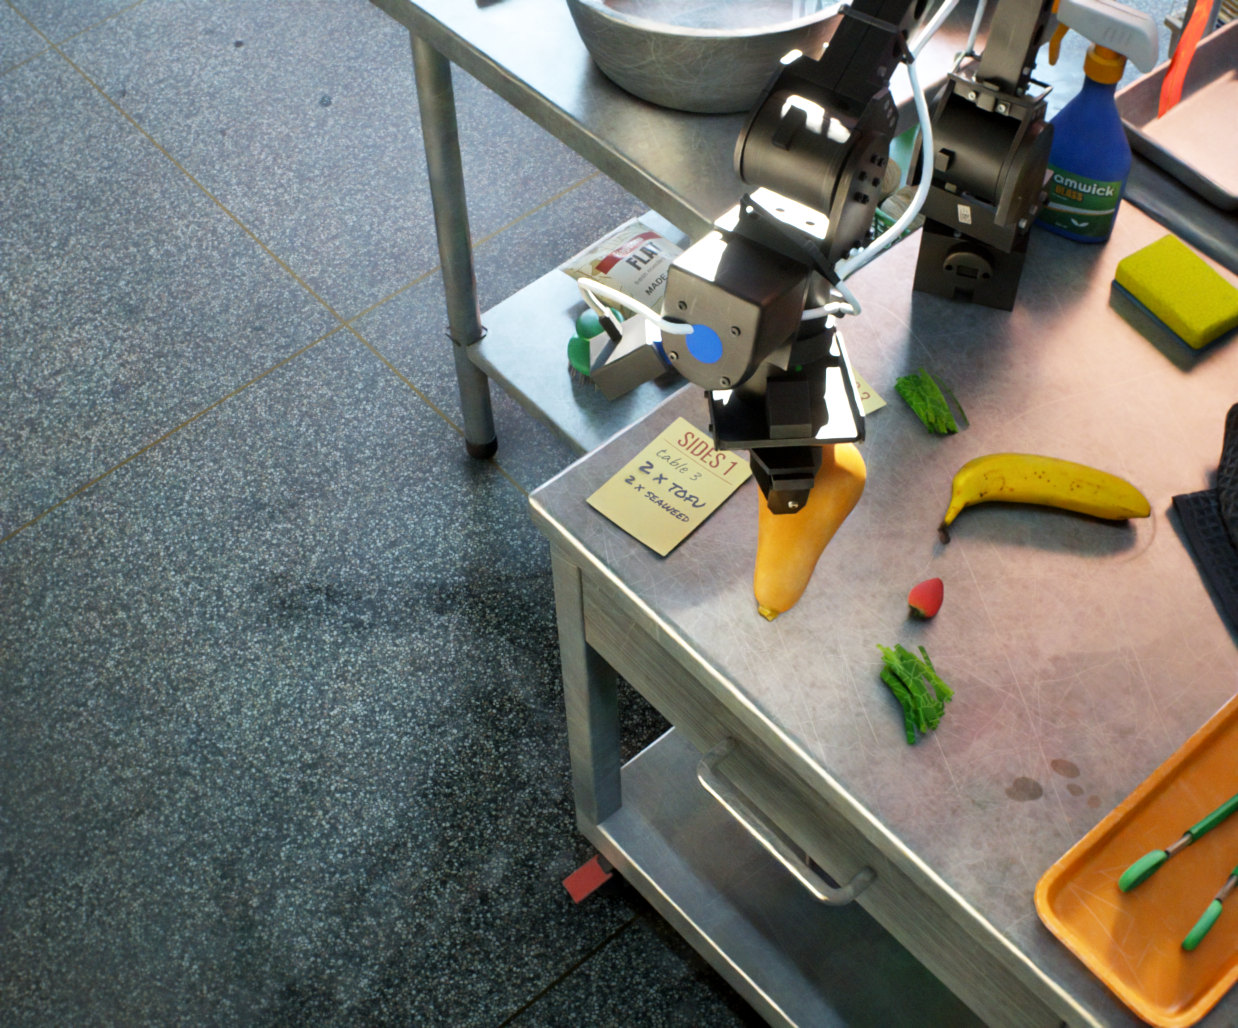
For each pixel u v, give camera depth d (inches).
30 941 65.58
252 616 75.69
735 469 46.56
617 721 56.69
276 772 70.65
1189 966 37.17
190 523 79.05
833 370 39.07
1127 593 43.91
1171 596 43.82
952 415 47.25
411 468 80.98
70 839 68.56
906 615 43.60
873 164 33.96
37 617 75.71
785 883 60.18
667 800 62.38
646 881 60.72
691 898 59.87
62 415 83.49
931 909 41.39
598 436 70.90
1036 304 50.62
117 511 79.56
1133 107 55.48
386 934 66.00
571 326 74.94
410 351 85.79
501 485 80.26
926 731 41.05
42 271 90.21
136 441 82.31
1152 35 45.85
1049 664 42.57
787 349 35.72
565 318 75.25
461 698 72.92
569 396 72.32
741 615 43.67
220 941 65.75
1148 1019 35.80
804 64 34.33
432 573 77.10
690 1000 64.17
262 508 79.56
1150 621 43.34
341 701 72.86
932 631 43.27
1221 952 37.35
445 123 63.89
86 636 75.04
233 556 77.81
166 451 81.87
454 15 56.37
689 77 50.49
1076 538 45.07
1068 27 47.05
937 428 47.08
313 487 80.32
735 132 52.18
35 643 74.80
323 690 73.21
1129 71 100.25
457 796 69.92
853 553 44.86
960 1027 56.53
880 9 34.09
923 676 42.43
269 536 78.52
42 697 72.99
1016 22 43.47
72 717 72.34
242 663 74.11
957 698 42.00
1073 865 38.41
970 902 38.54
